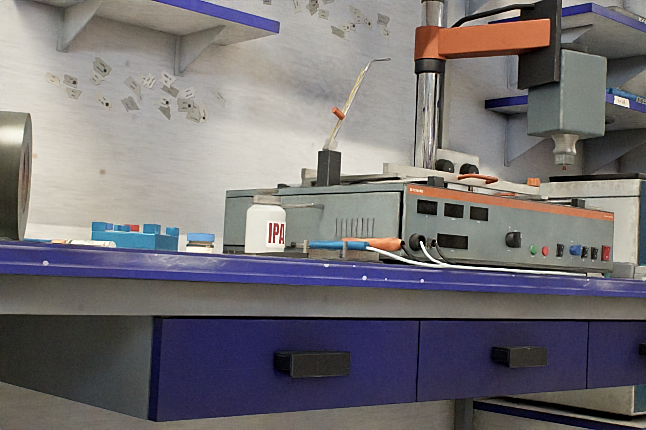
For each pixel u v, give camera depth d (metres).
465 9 2.438
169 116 1.843
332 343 1.243
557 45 2.025
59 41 1.691
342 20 2.151
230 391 1.133
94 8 1.622
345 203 1.604
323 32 2.113
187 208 1.869
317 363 1.179
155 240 1.429
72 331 1.212
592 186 2.285
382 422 2.222
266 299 1.172
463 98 2.429
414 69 2.202
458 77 2.417
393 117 2.258
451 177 1.764
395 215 1.520
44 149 1.672
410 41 2.300
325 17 2.116
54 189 1.684
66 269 0.948
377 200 1.551
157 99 1.826
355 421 2.164
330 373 1.193
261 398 1.164
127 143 1.782
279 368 1.170
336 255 1.425
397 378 1.323
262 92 1.996
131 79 1.788
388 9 2.251
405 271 1.273
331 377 1.241
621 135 2.709
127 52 1.784
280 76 2.029
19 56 1.643
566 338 1.594
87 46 1.729
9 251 0.909
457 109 2.413
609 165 2.879
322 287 1.234
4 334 1.348
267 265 1.117
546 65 2.043
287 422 2.031
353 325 1.268
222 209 1.925
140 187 1.799
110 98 1.759
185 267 1.041
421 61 2.176
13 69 1.636
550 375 1.563
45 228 1.672
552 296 1.571
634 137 2.680
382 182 1.666
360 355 1.276
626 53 2.669
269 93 2.009
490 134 2.500
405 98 2.286
